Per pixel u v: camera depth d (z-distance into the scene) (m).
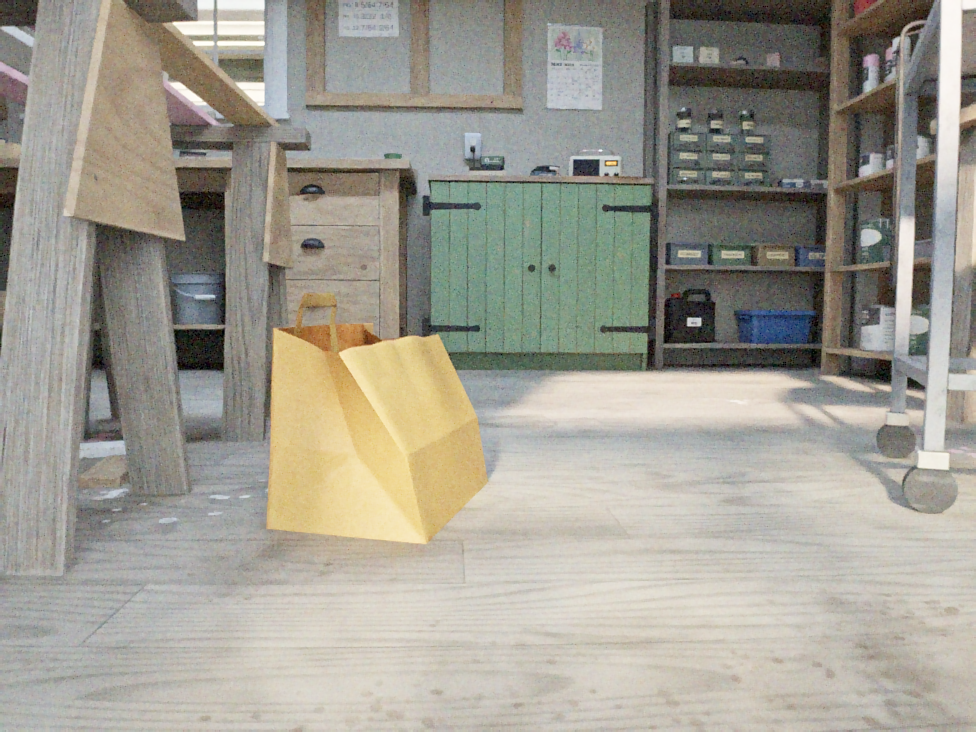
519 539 0.884
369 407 0.878
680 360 3.734
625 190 3.197
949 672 0.549
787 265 3.435
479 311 3.210
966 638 0.607
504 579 0.752
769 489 1.131
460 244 3.181
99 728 0.470
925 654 0.580
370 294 3.027
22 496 0.751
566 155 3.620
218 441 1.506
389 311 3.022
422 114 3.568
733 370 3.341
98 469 1.152
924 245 2.498
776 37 3.621
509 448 1.458
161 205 0.956
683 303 3.478
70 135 0.802
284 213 1.687
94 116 0.779
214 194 3.460
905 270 1.335
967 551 0.831
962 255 1.798
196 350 3.609
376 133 3.565
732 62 3.393
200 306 3.176
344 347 1.129
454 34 3.544
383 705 0.509
